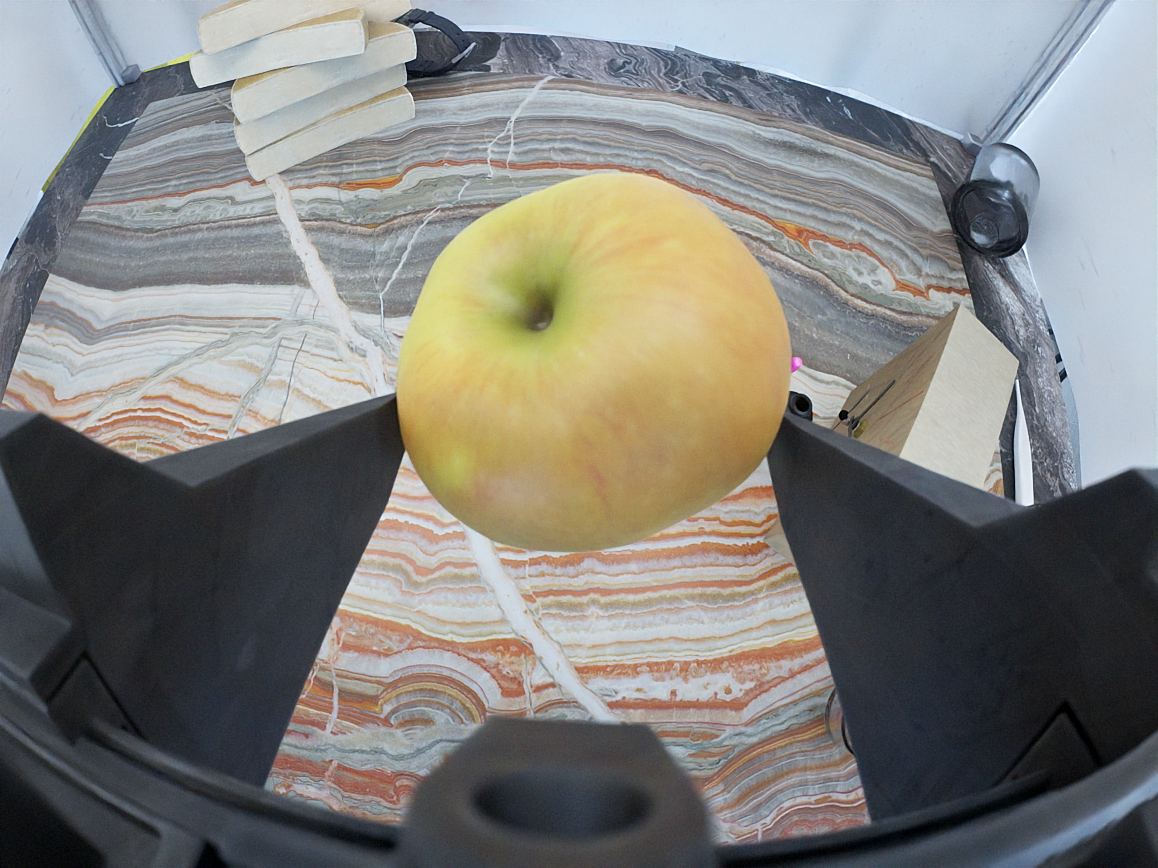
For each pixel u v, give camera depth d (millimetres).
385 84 357
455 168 374
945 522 53
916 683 54
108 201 353
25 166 324
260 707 60
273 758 61
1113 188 283
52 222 346
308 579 72
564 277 82
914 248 391
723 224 82
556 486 74
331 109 347
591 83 417
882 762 57
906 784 51
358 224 353
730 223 376
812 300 362
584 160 385
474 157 379
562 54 432
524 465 74
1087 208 321
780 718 274
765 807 256
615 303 72
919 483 62
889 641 61
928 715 51
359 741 254
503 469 75
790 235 379
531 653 278
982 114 430
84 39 332
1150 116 217
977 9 309
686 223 75
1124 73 233
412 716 261
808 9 380
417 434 81
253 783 56
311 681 261
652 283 71
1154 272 253
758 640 288
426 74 403
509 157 381
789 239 377
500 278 88
